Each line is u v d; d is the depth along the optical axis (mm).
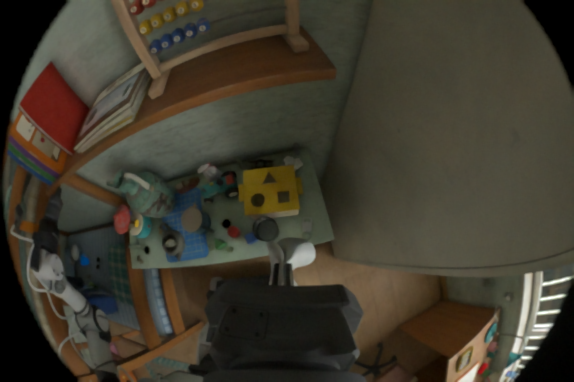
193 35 170
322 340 73
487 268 142
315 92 490
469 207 187
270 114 539
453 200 222
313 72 211
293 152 759
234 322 82
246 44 246
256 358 56
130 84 187
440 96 198
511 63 54
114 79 221
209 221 633
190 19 201
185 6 121
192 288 1181
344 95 522
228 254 609
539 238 53
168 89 210
